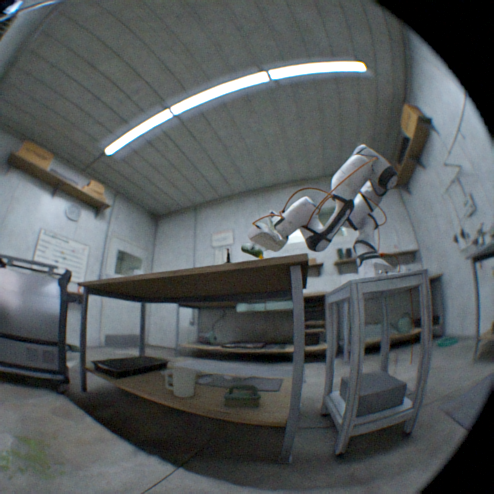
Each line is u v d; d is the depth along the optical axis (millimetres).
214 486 345
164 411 964
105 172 3089
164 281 954
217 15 727
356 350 475
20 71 790
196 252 3931
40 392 815
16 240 1935
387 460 174
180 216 4399
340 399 632
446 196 869
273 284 992
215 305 3203
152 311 4115
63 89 1362
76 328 2630
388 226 2183
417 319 1580
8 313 843
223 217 3824
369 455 262
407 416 266
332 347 818
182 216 4369
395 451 188
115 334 3275
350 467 256
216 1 549
